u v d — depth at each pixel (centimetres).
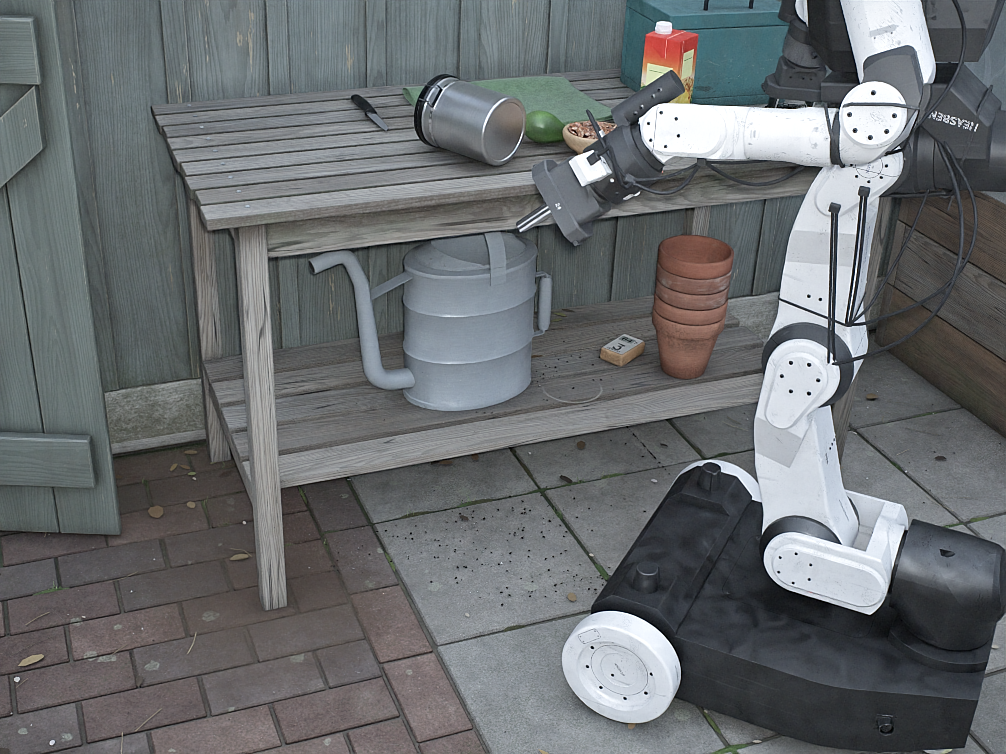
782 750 214.2
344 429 249.8
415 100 253.8
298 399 259.2
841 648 211.6
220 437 282.1
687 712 221.6
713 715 221.0
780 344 198.7
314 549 258.4
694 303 260.1
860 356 190.0
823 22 172.8
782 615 218.6
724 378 275.5
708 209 301.8
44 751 208.3
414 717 218.4
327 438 246.7
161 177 259.9
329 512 269.9
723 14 250.7
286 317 284.0
